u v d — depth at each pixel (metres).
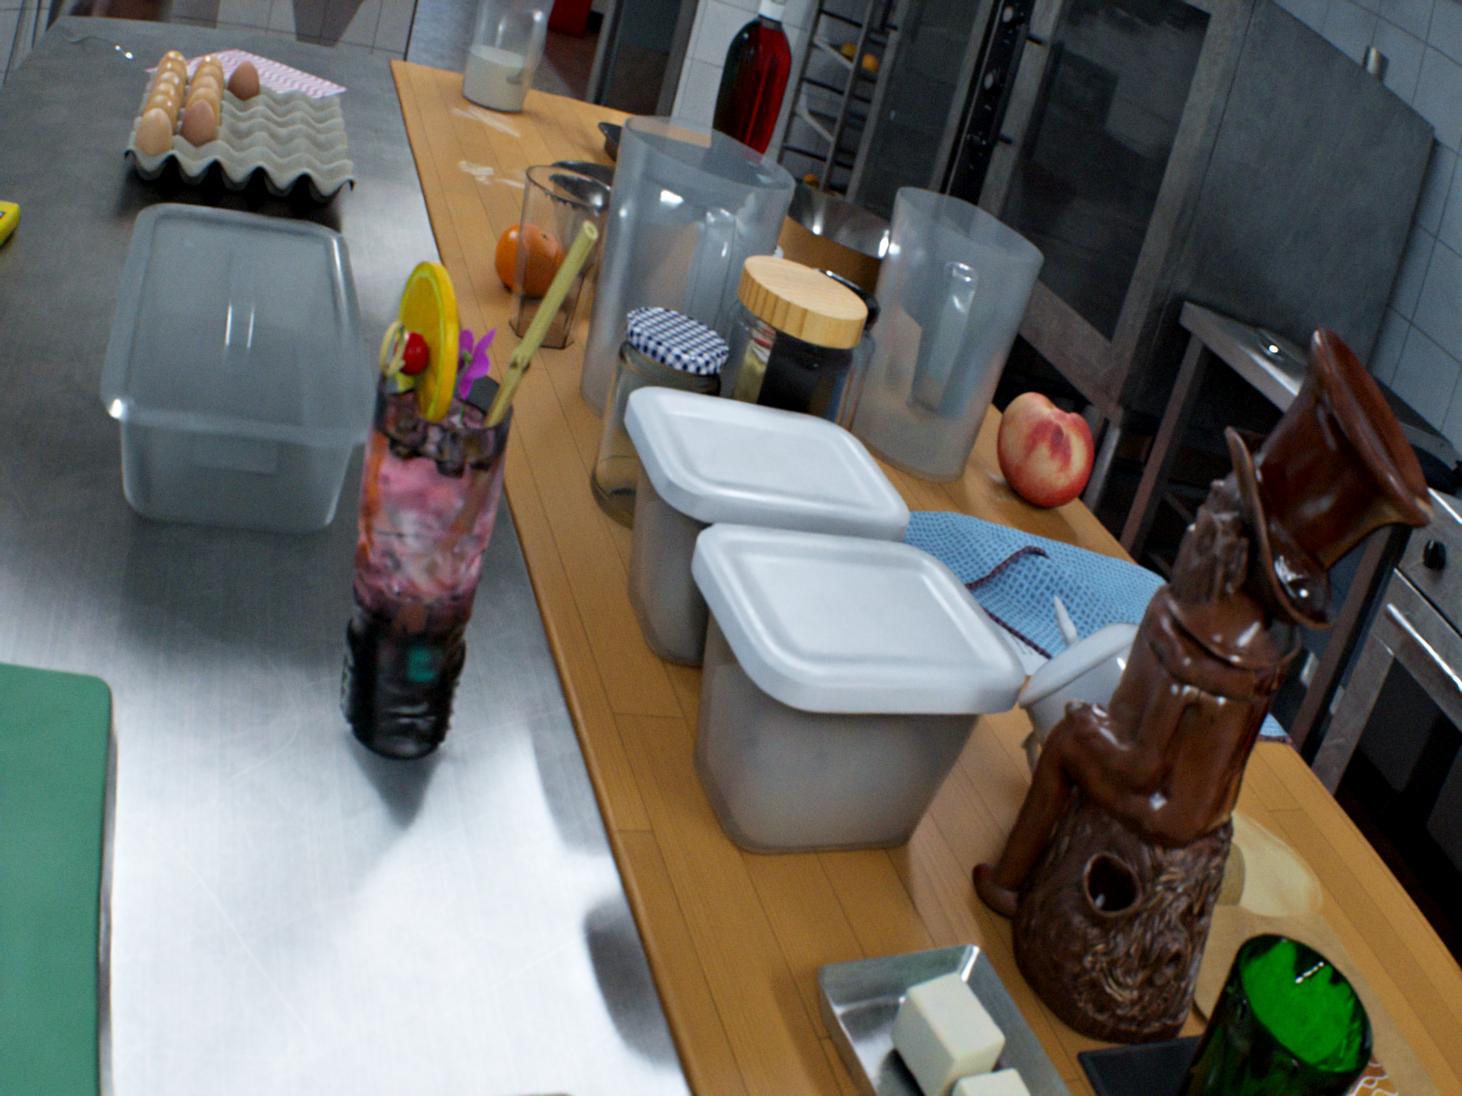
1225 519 0.537
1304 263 2.546
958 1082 0.494
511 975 0.504
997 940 0.628
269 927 0.472
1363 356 2.750
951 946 0.580
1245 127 2.329
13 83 1.205
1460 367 2.545
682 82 4.461
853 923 0.604
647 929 0.555
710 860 0.607
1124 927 0.566
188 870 0.477
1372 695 1.910
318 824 0.530
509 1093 0.455
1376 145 2.484
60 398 0.720
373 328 0.967
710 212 1.598
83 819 0.451
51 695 0.496
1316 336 0.511
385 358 0.511
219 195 1.095
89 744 0.485
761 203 1.594
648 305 1.225
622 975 0.526
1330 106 2.387
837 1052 0.531
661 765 0.654
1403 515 0.482
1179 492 2.864
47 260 0.869
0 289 0.803
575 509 0.843
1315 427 0.505
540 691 0.669
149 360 0.801
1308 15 3.020
